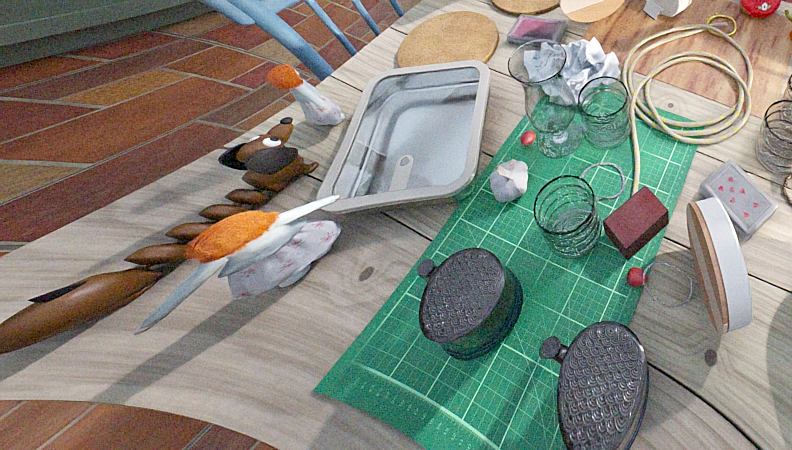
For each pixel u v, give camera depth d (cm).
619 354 44.0
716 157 71.7
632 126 74.3
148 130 160.0
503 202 65.3
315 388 52.3
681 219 64.4
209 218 62.5
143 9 184.8
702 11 97.0
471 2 97.8
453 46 86.6
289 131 64.2
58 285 63.1
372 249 60.3
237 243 50.5
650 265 57.0
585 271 58.7
